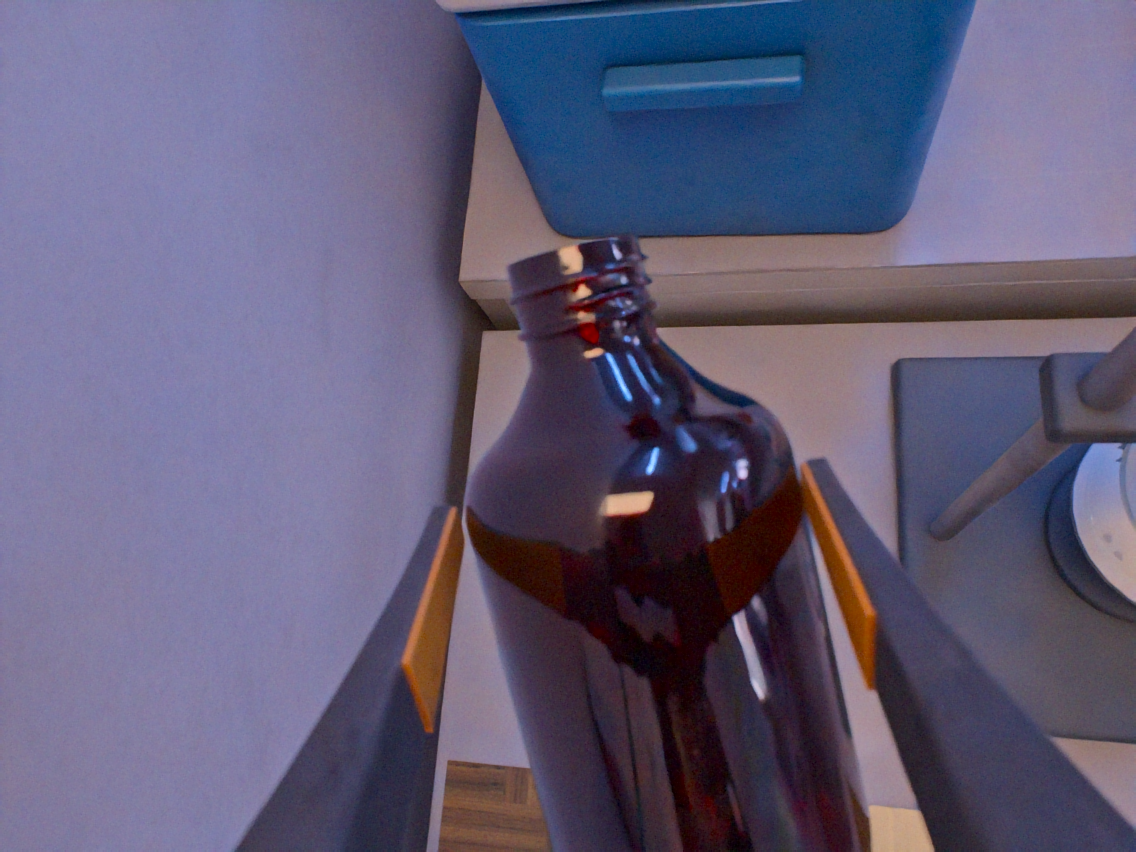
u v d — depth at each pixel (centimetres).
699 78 33.1
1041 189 43.5
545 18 32.3
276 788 10.2
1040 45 45.8
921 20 30.4
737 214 44.1
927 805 9.8
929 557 42.6
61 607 23.7
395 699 11.5
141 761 26.8
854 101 34.8
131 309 26.1
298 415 35.5
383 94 43.2
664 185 42.2
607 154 40.2
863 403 47.4
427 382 49.1
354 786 10.0
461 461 54.8
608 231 47.2
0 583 21.8
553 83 35.7
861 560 12.2
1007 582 41.5
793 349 49.2
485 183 51.2
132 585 26.3
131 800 26.4
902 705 10.3
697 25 31.7
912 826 41.0
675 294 49.2
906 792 41.5
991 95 45.6
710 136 38.0
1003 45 46.3
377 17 42.5
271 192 33.5
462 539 15.9
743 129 37.3
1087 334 45.8
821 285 46.8
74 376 24.0
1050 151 44.0
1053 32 45.9
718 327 50.6
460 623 48.8
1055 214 43.0
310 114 36.3
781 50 32.5
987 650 40.9
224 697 30.8
